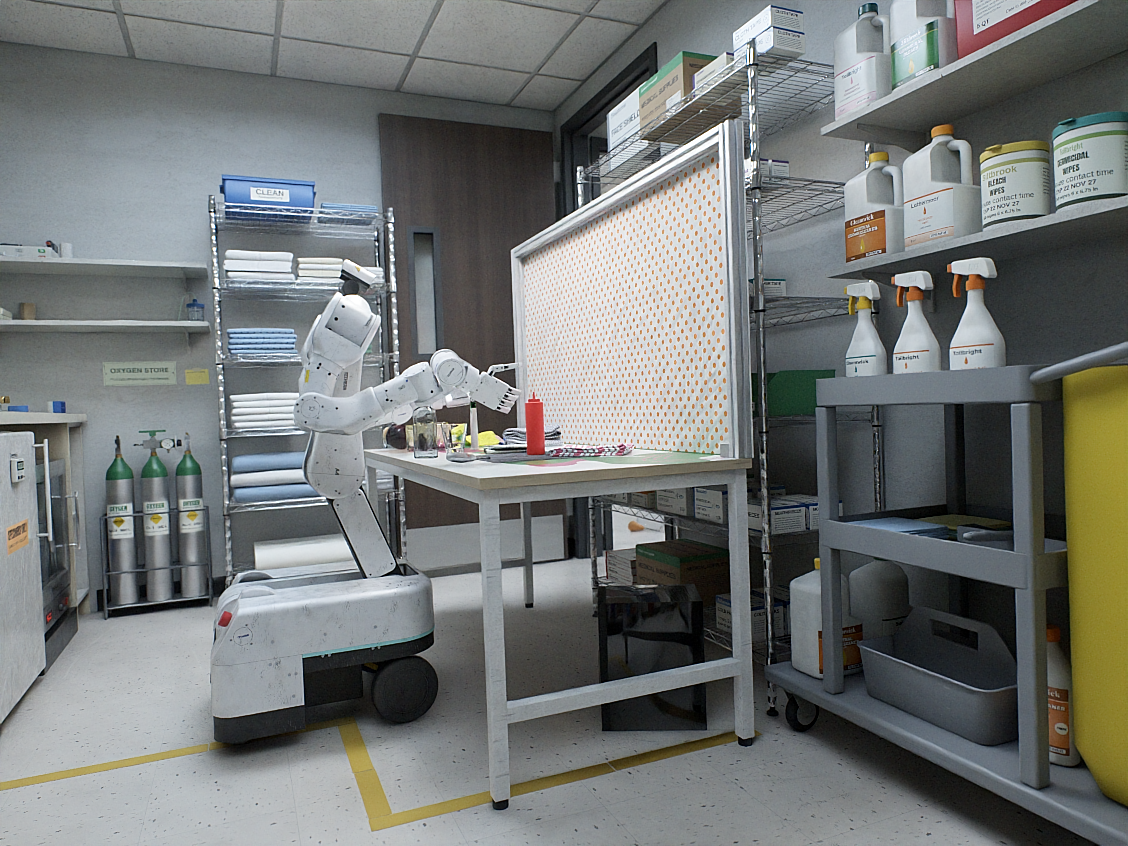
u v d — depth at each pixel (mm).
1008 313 1862
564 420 2926
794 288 2567
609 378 2565
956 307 1995
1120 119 1422
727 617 2305
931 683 1596
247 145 3731
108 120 3500
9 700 2178
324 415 1936
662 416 2260
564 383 2911
